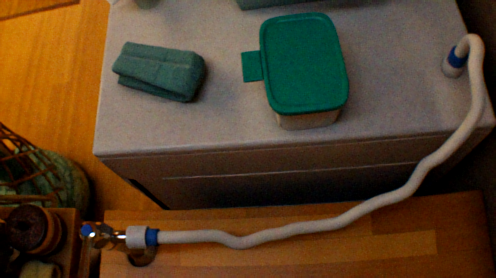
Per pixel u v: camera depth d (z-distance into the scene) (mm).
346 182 674
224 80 591
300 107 460
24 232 678
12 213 700
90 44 2005
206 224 685
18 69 2096
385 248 574
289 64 488
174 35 651
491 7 478
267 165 612
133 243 528
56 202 839
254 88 571
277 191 739
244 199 807
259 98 562
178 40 645
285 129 529
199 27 642
